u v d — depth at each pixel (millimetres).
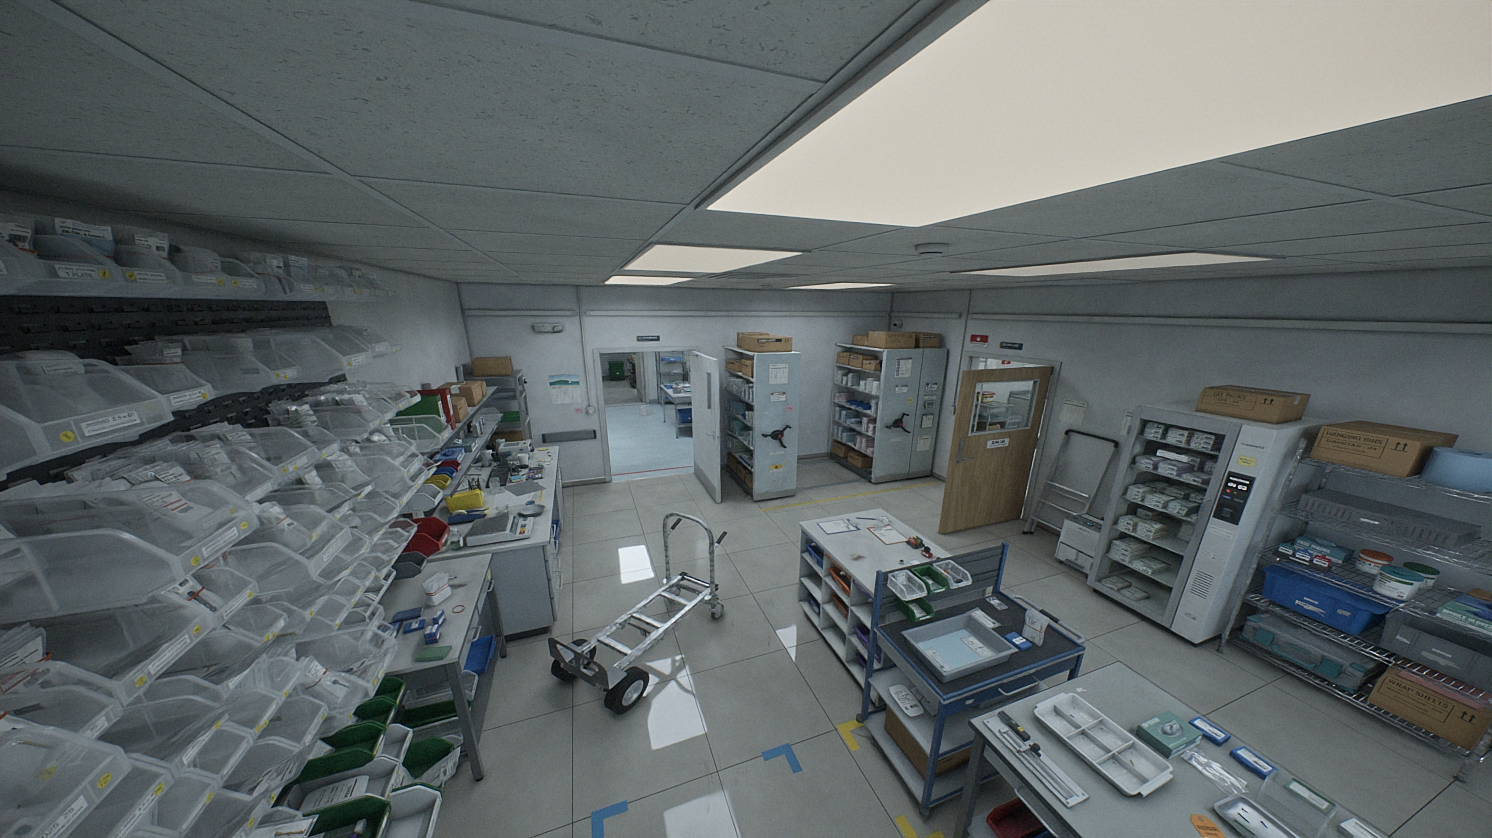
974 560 2215
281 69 445
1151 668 2750
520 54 415
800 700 2506
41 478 923
